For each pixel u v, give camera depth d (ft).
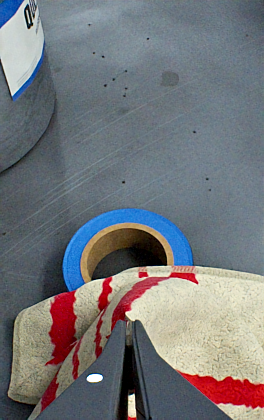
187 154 1.099
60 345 0.872
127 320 0.661
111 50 1.281
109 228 0.944
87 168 1.097
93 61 1.264
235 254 0.973
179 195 1.048
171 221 1.019
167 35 1.298
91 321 0.853
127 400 0.602
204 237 0.996
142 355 0.552
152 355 0.551
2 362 0.893
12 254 1.004
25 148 1.110
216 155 1.093
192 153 1.100
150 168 1.087
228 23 1.311
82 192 1.067
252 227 1.000
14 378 0.869
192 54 1.256
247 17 1.320
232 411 0.795
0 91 0.965
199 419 0.434
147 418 0.443
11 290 0.964
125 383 0.583
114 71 1.241
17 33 0.929
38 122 1.112
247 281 0.883
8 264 0.993
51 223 1.034
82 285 0.893
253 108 1.155
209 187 1.053
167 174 1.076
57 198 1.063
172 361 0.824
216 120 1.142
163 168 1.085
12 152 1.085
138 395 0.535
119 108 1.178
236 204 1.029
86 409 0.457
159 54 1.262
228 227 1.004
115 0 1.388
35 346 0.878
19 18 0.920
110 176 1.083
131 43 1.290
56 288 0.961
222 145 1.106
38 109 1.094
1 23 0.880
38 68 1.046
